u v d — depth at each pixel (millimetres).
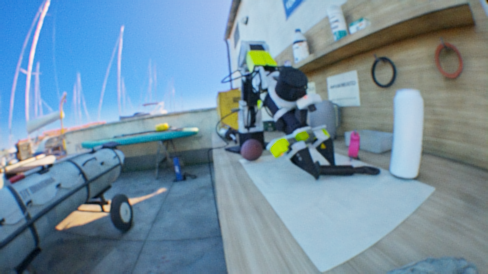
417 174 204
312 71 888
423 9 139
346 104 671
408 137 206
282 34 1194
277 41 1311
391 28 273
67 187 726
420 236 94
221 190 310
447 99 212
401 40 317
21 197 315
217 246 1246
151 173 3364
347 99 659
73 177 831
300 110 316
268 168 407
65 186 718
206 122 3764
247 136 619
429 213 116
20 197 308
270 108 365
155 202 2058
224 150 676
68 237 1005
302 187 284
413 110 193
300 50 817
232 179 361
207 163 3881
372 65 452
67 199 703
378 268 88
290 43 1108
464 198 87
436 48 199
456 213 80
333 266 110
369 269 92
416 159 199
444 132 238
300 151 285
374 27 316
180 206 1958
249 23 1996
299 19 911
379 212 164
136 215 1701
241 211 232
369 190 225
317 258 126
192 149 3790
